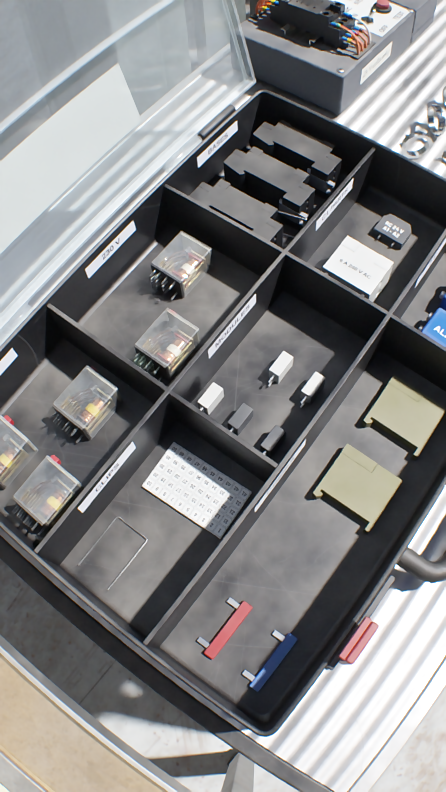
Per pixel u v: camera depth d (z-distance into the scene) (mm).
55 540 357
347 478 393
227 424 420
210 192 465
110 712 789
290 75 532
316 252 474
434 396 421
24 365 429
